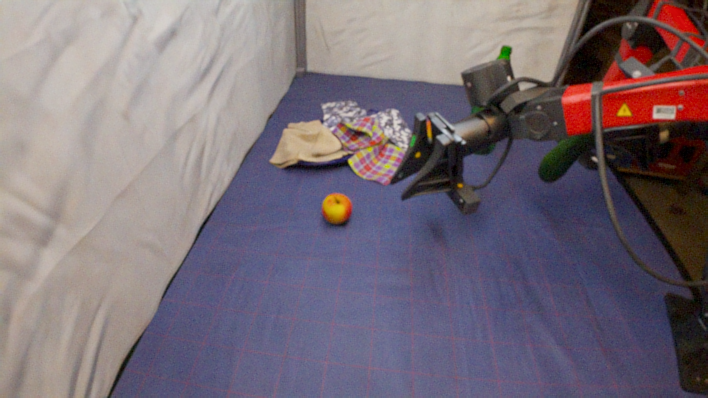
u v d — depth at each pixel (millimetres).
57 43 311
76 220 366
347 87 1232
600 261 651
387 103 1145
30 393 301
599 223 736
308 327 532
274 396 452
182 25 530
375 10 1164
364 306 563
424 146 558
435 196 785
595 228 723
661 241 702
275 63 1041
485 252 662
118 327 458
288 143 859
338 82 1264
